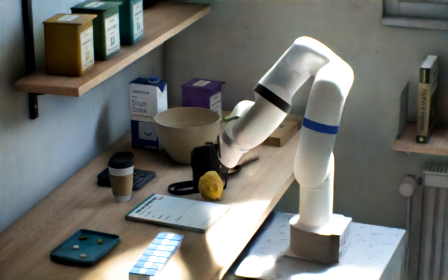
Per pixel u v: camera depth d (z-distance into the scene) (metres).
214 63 3.363
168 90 3.446
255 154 2.942
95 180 2.809
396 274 2.740
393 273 2.750
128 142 3.086
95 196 2.705
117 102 3.098
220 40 3.331
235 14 3.286
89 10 2.596
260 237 2.705
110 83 3.037
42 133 2.668
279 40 3.267
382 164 3.287
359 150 3.297
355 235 2.707
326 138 2.386
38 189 2.676
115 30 2.661
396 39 3.144
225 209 2.591
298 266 2.546
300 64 2.443
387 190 3.309
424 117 3.005
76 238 2.459
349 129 3.285
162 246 2.356
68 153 2.822
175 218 2.543
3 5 2.413
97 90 2.958
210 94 3.137
